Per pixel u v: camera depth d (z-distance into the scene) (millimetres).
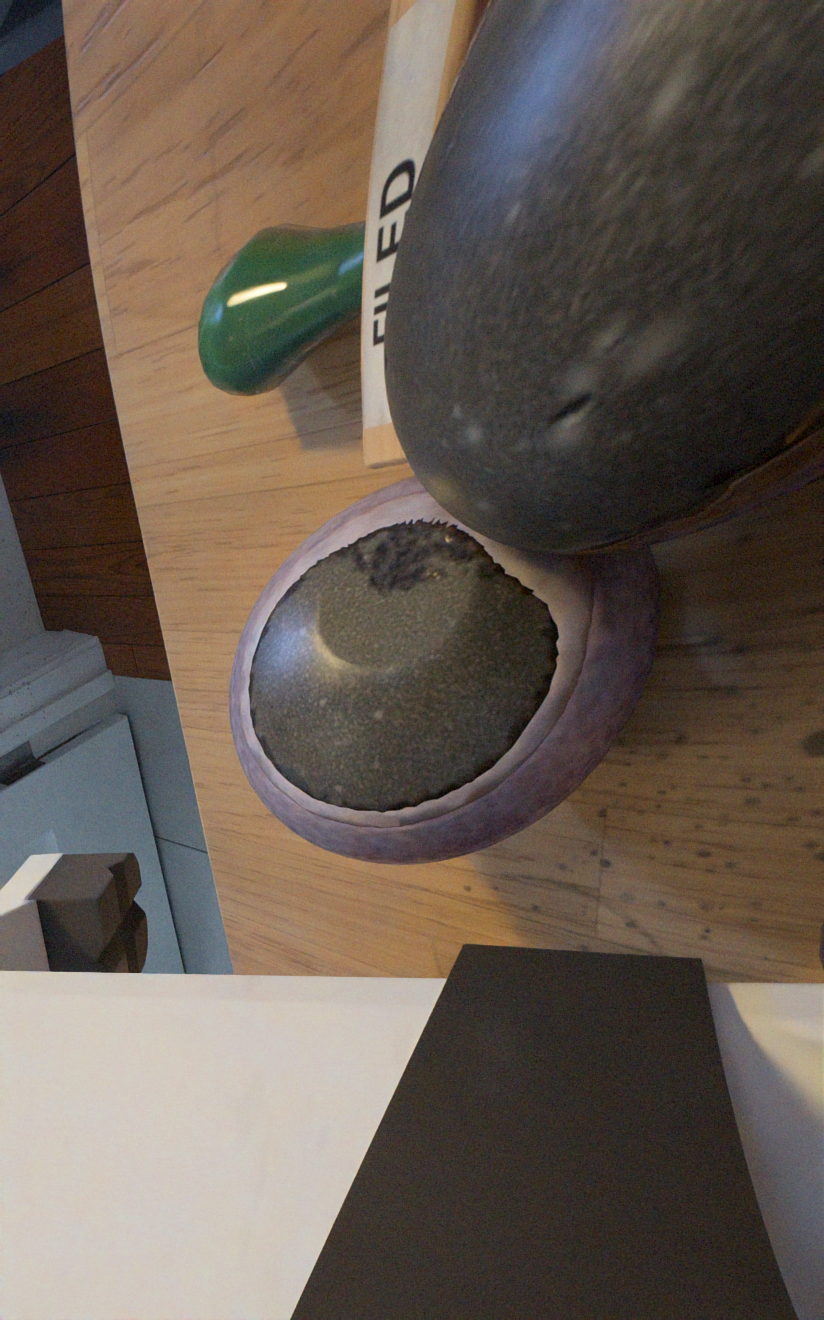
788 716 188
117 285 258
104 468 1394
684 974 56
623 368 115
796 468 125
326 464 232
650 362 114
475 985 58
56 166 1209
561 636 159
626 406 117
